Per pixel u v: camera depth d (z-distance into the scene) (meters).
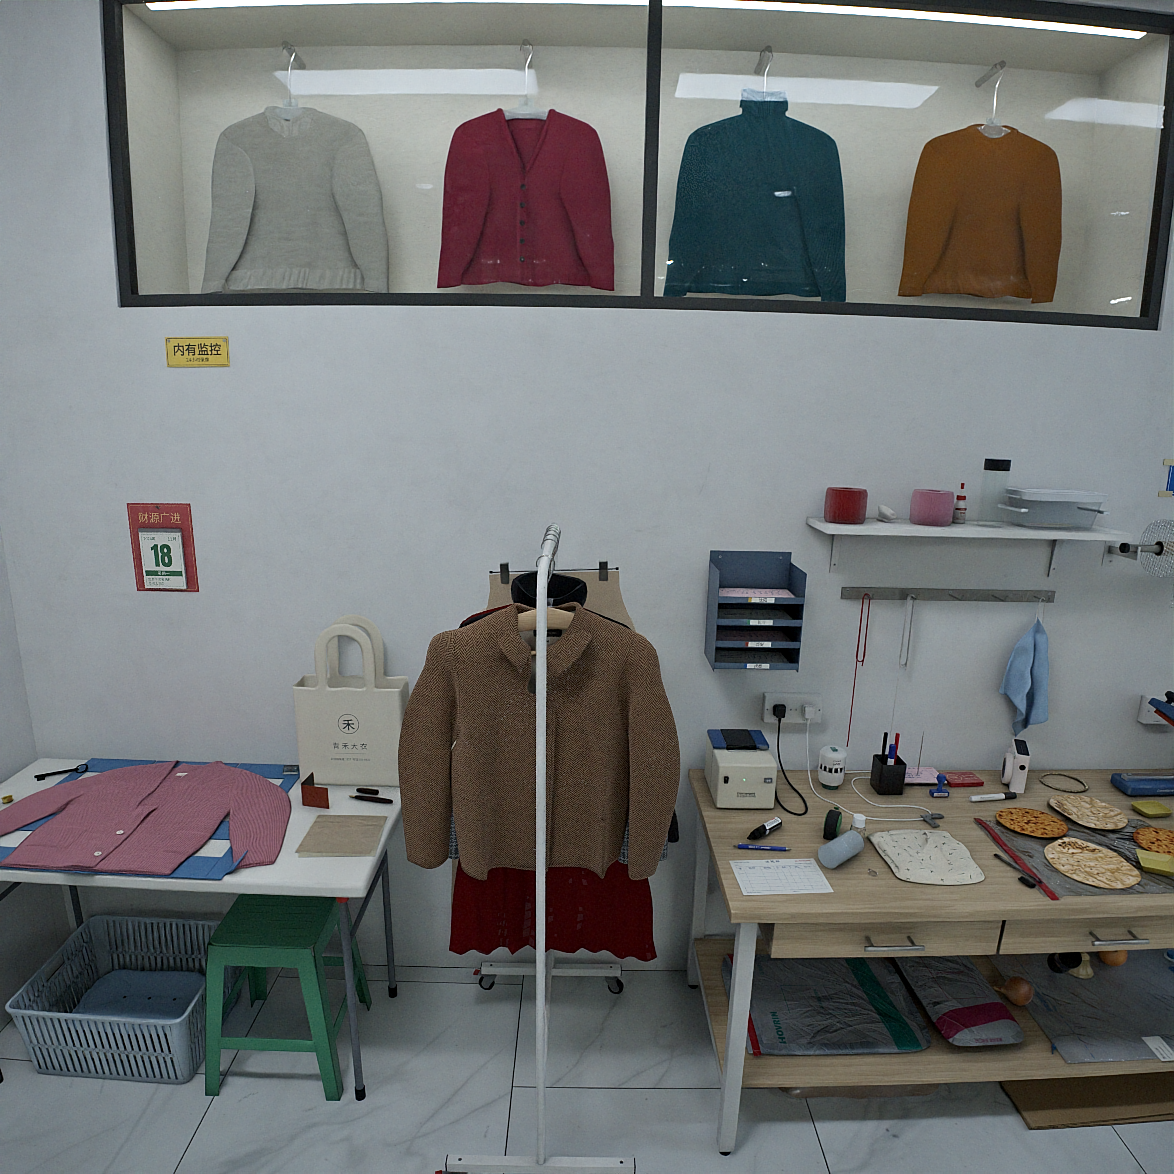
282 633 2.244
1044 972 2.211
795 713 2.268
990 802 2.124
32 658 2.263
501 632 1.551
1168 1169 1.763
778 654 2.219
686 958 2.505
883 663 2.268
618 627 1.565
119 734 2.320
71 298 2.023
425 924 2.474
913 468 2.135
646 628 2.242
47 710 2.302
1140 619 2.238
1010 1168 1.794
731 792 2.063
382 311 2.037
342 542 2.182
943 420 2.104
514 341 2.056
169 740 2.324
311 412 2.098
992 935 1.687
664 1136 1.905
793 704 2.261
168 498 2.152
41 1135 1.818
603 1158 1.743
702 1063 2.138
